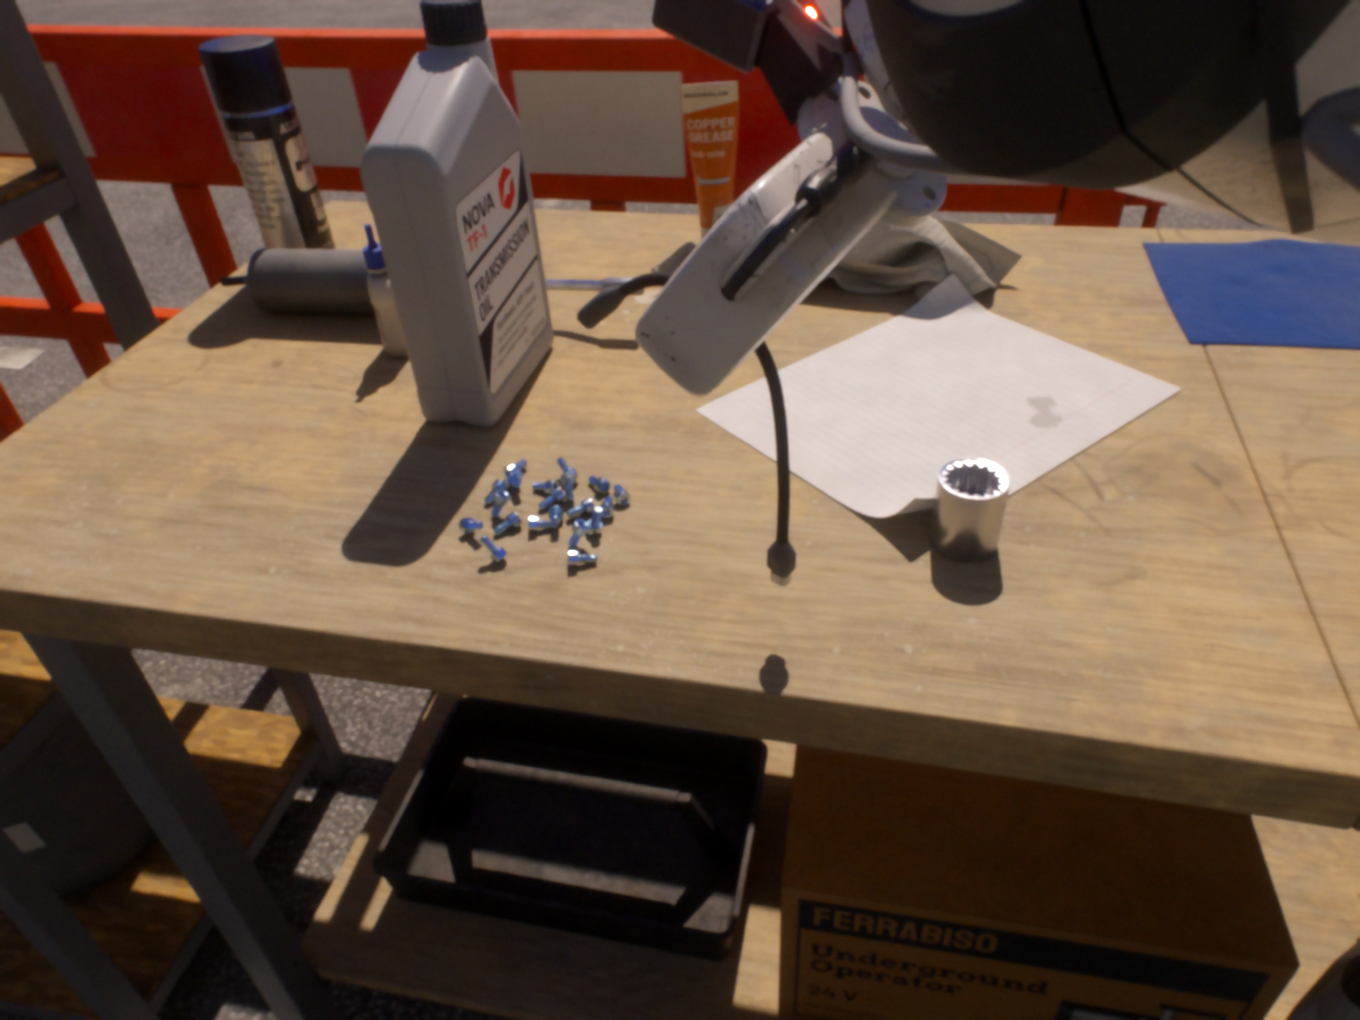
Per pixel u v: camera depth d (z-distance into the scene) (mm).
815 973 954
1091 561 562
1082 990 878
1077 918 828
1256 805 467
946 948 880
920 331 788
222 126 1332
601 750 1295
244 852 939
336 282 828
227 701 1686
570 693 533
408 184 597
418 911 1143
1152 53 142
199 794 865
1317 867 1132
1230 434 654
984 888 853
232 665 1753
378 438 706
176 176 1399
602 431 698
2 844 940
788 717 504
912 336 782
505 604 559
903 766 957
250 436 717
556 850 1191
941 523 561
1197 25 137
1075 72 149
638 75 1164
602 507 612
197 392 772
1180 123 152
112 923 1242
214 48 830
